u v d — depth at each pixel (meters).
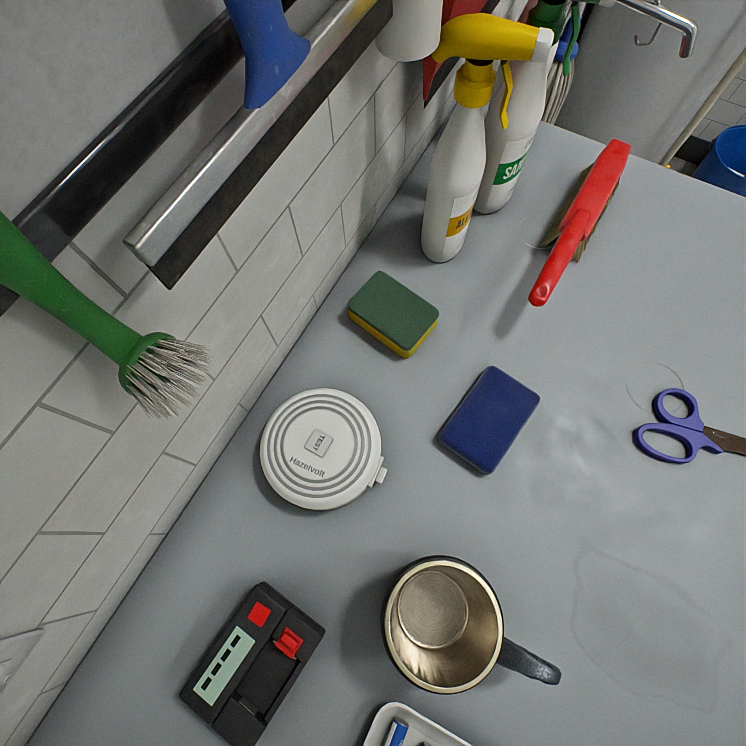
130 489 0.371
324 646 0.435
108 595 0.422
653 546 0.463
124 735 0.412
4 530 0.269
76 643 0.410
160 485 0.413
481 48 0.352
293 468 0.453
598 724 0.411
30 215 0.193
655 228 0.598
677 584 0.450
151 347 0.254
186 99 0.236
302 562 0.461
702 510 0.474
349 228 0.533
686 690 0.419
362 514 0.477
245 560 0.463
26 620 0.328
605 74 1.257
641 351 0.538
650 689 0.420
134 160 0.225
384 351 0.542
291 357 0.540
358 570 0.458
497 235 0.598
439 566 0.379
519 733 0.409
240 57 0.255
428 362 0.536
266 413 0.517
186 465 0.441
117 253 0.248
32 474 0.268
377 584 0.453
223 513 0.479
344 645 0.435
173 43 0.221
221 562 0.462
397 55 0.347
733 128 1.547
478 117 0.412
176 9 0.214
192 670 0.430
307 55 0.247
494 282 0.573
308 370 0.534
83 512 0.329
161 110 0.226
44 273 0.184
